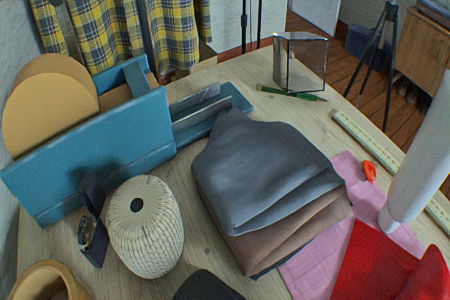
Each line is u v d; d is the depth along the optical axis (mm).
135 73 292
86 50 634
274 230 230
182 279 235
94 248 227
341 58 2289
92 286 227
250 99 412
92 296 210
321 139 348
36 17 506
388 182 292
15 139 210
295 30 2709
